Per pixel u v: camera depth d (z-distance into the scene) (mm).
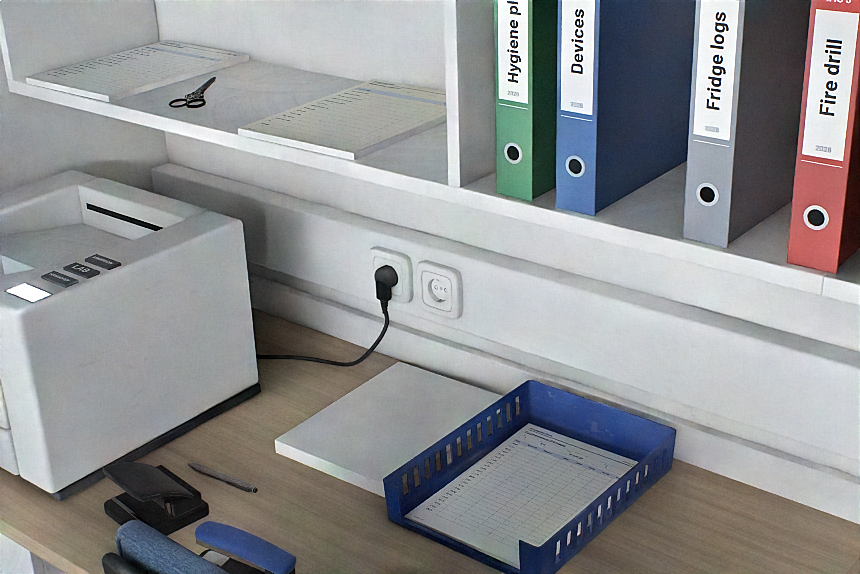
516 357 1945
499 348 1962
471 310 1905
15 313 1603
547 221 1412
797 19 1294
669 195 1434
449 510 1672
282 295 2232
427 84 1868
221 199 2206
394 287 1981
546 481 1728
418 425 1852
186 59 2072
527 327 1843
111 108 1875
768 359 1595
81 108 1926
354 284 2057
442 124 1720
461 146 1462
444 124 1719
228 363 1923
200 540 1564
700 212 1290
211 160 2263
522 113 1394
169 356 1823
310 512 1694
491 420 1822
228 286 1883
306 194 2129
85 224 2066
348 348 2138
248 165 2201
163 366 1818
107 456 1775
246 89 1923
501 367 1944
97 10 2117
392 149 1625
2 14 1980
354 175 1588
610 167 1390
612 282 1774
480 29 1436
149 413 1819
